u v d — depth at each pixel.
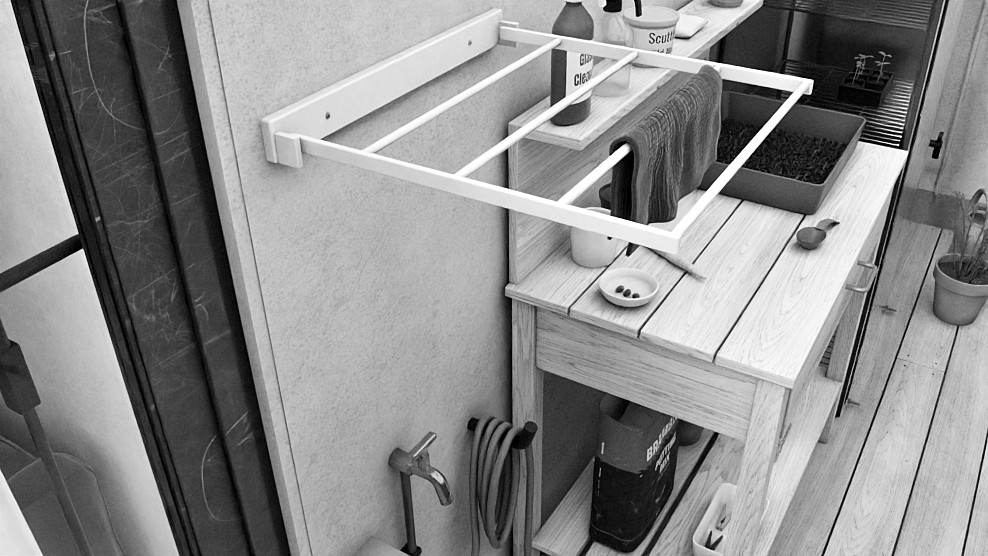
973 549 2.108
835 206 1.779
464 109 1.294
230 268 0.996
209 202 0.939
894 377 2.664
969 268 2.815
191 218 0.924
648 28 1.554
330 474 1.250
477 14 1.254
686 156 1.063
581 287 1.542
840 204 1.786
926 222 3.451
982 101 3.142
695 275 1.569
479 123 1.342
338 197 1.095
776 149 1.984
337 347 1.180
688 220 0.785
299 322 1.096
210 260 0.964
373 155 0.905
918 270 3.170
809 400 2.253
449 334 1.444
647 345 1.472
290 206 1.023
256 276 1.008
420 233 1.280
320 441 1.206
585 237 1.556
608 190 1.700
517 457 1.649
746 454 1.457
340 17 1.006
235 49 0.885
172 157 0.880
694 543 1.801
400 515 1.465
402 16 1.104
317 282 1.105
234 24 0.875
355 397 1.251
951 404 2.555
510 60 1.370
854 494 2.269
